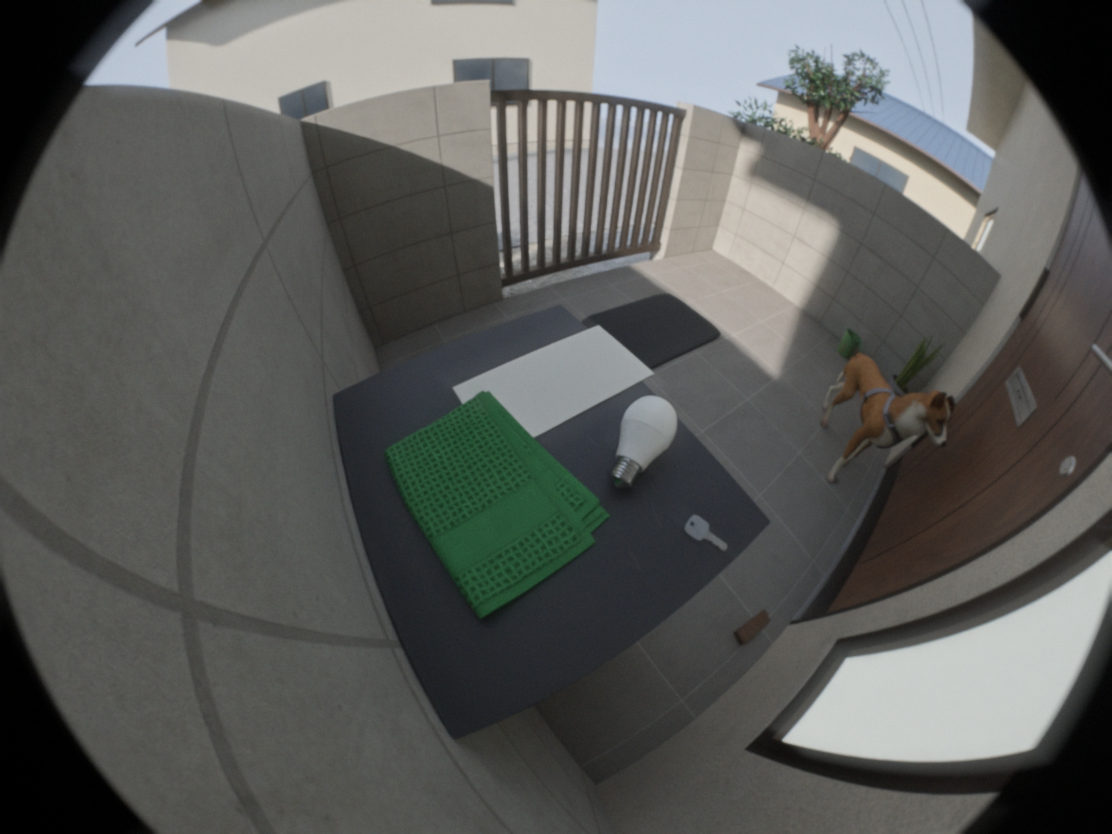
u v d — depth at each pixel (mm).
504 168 1084
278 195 319
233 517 111
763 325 1527
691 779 324
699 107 1138
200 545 78
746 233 1785
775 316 1599
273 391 216
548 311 514
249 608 90
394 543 288
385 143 753
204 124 85
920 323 1001
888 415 704
